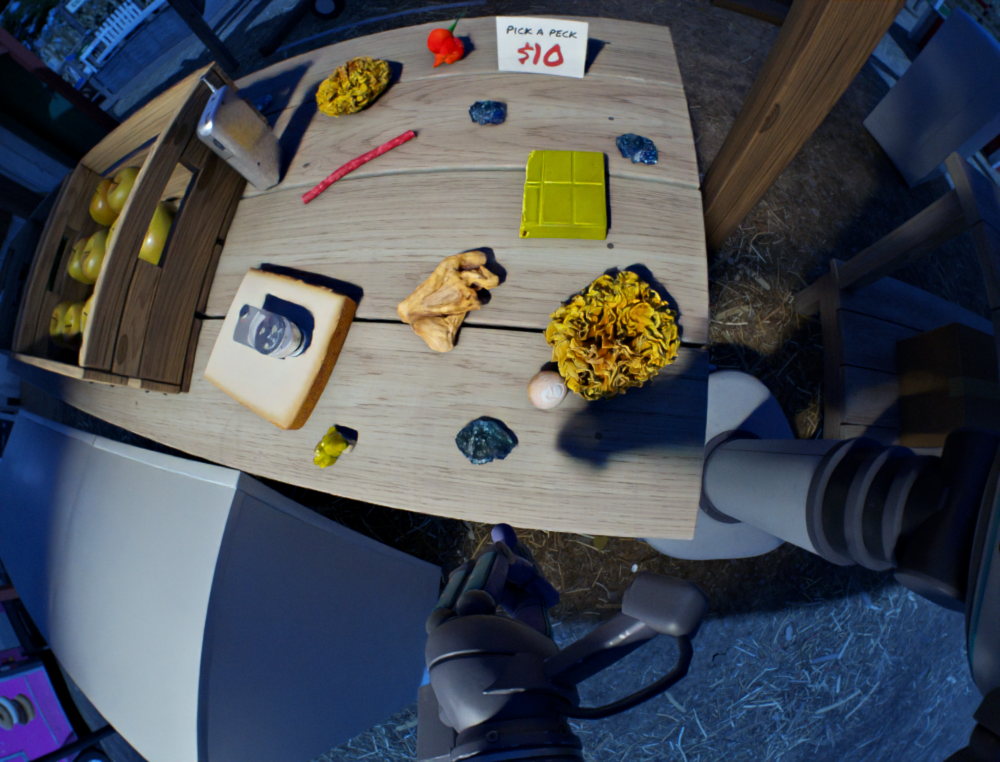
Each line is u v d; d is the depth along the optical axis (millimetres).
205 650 195
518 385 261
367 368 271
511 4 1200
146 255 241
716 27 1109
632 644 81
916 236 433
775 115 410
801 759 709
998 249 230
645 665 847
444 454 259
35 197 437
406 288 277
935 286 888
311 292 266
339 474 263
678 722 806
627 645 81
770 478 420
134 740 114
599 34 303
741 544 630
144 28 1275
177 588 219
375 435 265
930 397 556
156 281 227
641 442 250
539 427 256
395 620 609
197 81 191
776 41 326
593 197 257
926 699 639
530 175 264
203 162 242
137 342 216
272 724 241
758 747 751
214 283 299
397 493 258
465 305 252
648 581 85
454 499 255
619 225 270
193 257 267
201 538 247
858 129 993
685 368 253
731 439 639
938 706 605
